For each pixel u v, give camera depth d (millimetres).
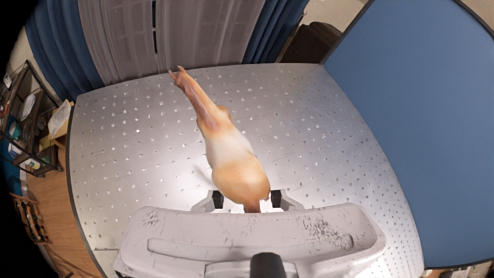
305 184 562
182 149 490
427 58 468
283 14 1126
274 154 586
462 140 405
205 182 463
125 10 559
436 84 472
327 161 640
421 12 386
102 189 317
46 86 472
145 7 604
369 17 615
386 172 719
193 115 562
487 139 291
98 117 414
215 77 681
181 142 500
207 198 151
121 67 869
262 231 105
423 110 557
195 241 87
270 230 106
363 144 758
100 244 210
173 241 83
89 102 417
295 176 567
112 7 459
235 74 726
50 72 395
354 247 83
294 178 562
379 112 763
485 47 205
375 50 672
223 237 96
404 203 656
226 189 147
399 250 495
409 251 500
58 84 529
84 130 367
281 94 747
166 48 1007
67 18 237
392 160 743
